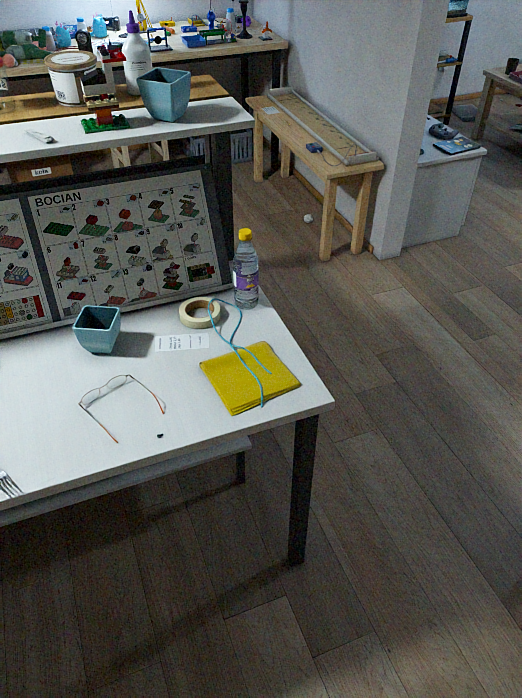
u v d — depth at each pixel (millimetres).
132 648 1579
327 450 2082
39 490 1087
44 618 1639
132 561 1764
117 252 1447
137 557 1773
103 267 1444
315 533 1835
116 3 3474
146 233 1461
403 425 2171
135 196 1435
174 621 1632
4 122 1283
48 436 1180
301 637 1602
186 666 1546
